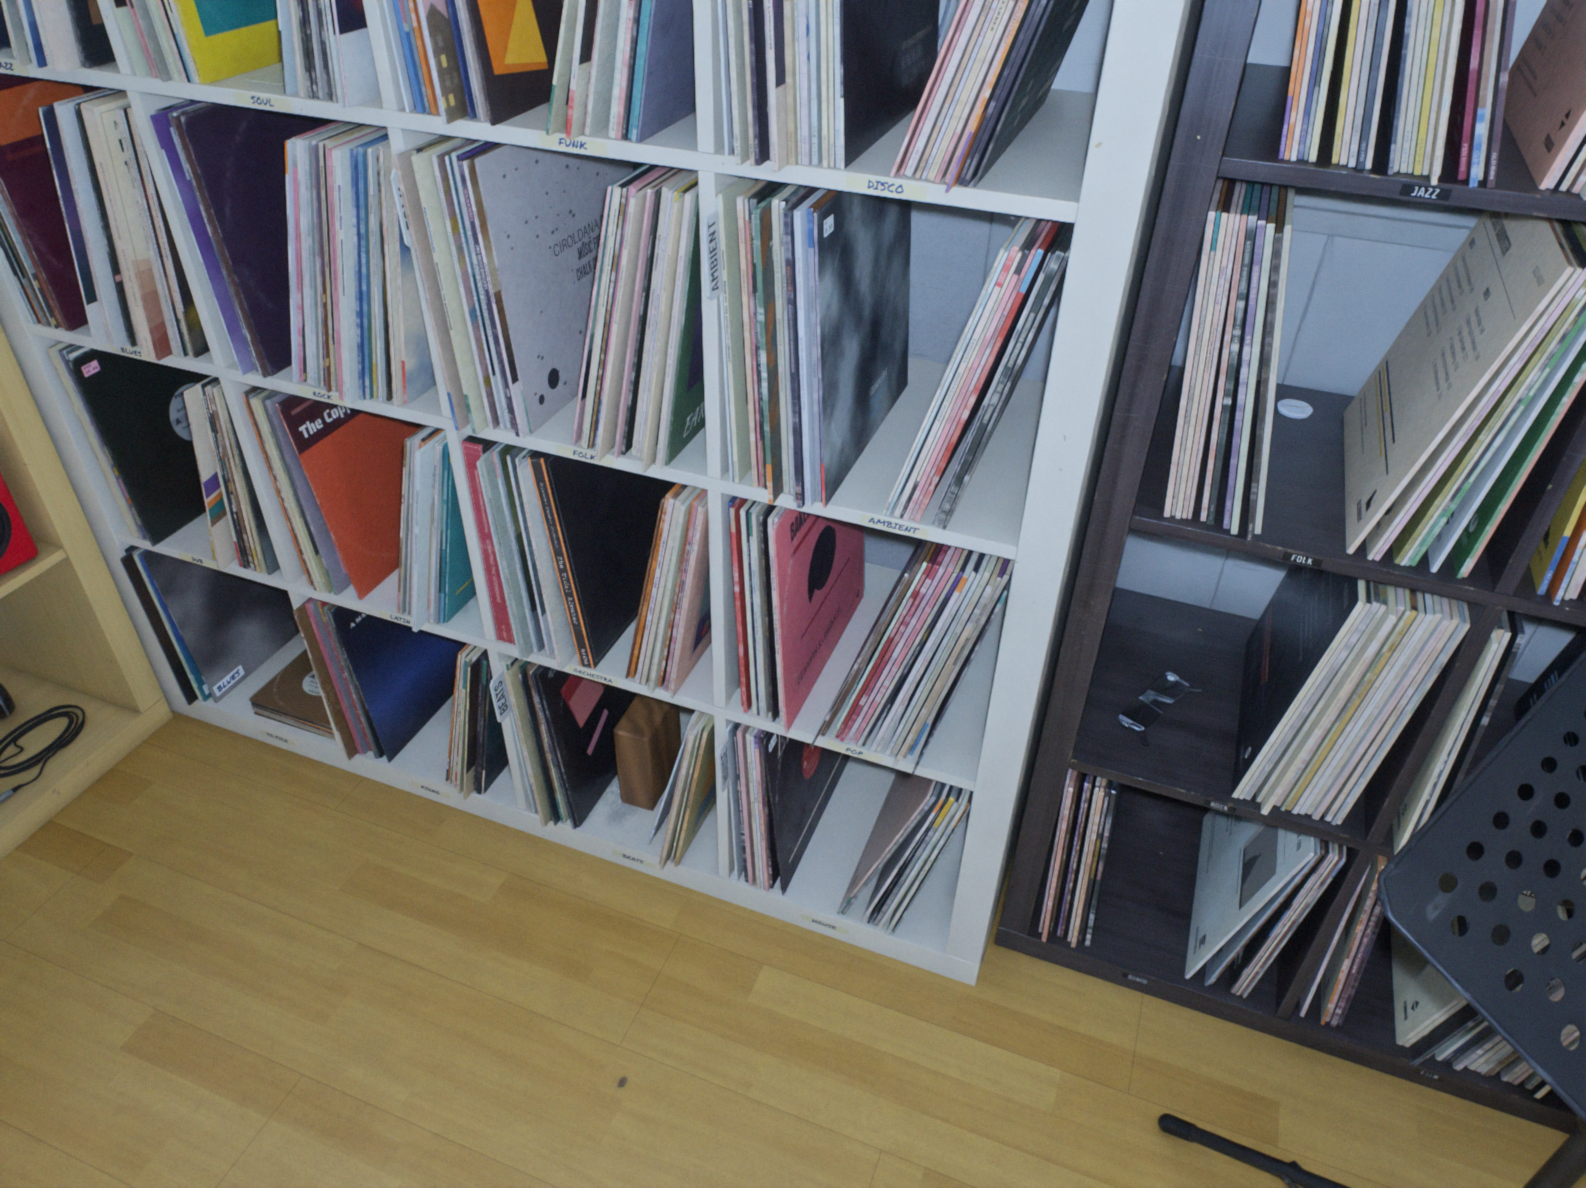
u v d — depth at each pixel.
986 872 1.436
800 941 1.638
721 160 1.021
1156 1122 1.430
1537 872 0.831
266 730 1.918
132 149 1.284
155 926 1.642
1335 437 1.298
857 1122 1.424
